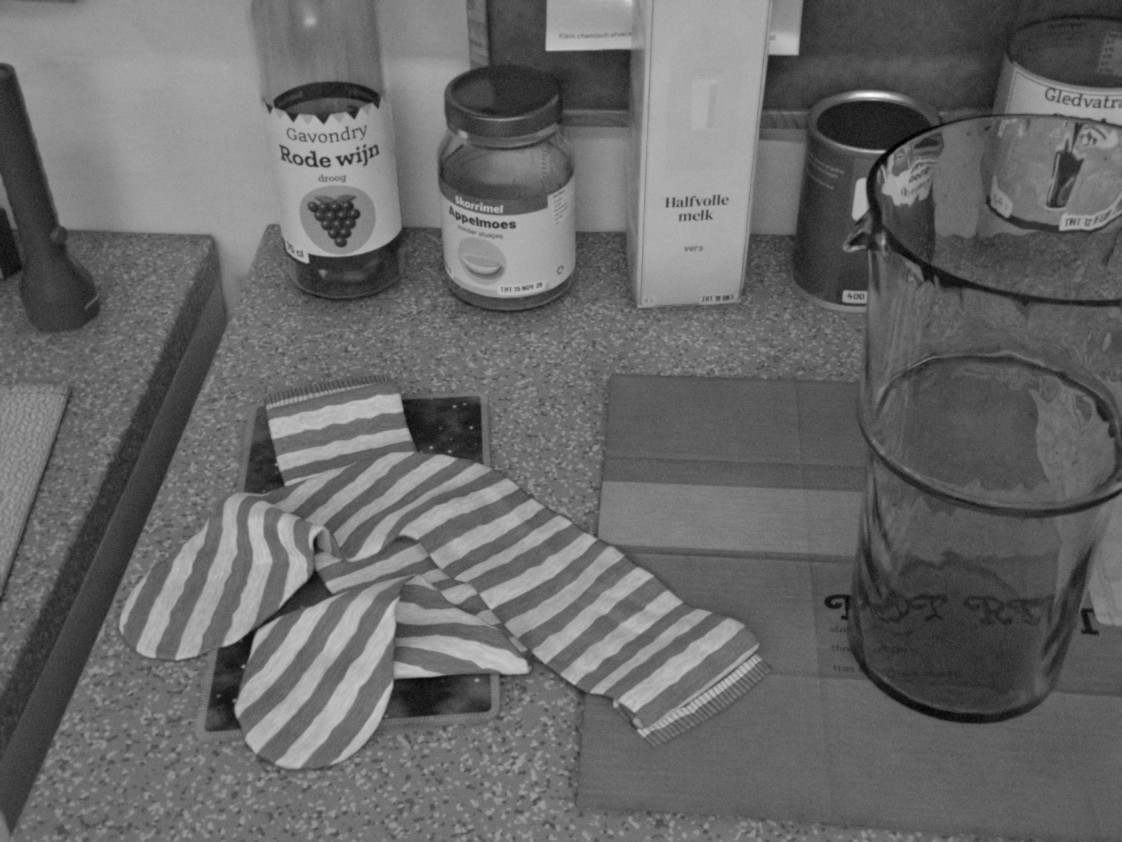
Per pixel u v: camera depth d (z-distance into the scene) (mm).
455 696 662
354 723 647
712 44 789
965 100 898
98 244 983
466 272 887
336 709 651
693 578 714
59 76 932
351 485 768
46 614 733
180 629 693
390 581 684
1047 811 610
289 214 880
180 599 709
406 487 765
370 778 631
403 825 612
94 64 925
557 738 645
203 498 771
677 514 750
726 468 777
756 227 970
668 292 895
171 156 962
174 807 622
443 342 877
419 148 947
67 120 951
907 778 622
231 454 799
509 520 750
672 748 634
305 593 713
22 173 849
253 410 825
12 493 787
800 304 904
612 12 858
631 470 777
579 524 752
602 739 639
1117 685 661
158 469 892
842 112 889
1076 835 602
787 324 887
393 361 863
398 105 929
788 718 647
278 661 673
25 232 873
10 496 785
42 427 829
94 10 903
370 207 875
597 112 909
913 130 883
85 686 674
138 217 993
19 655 706
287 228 890
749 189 851
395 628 662
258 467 787
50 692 744
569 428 812
